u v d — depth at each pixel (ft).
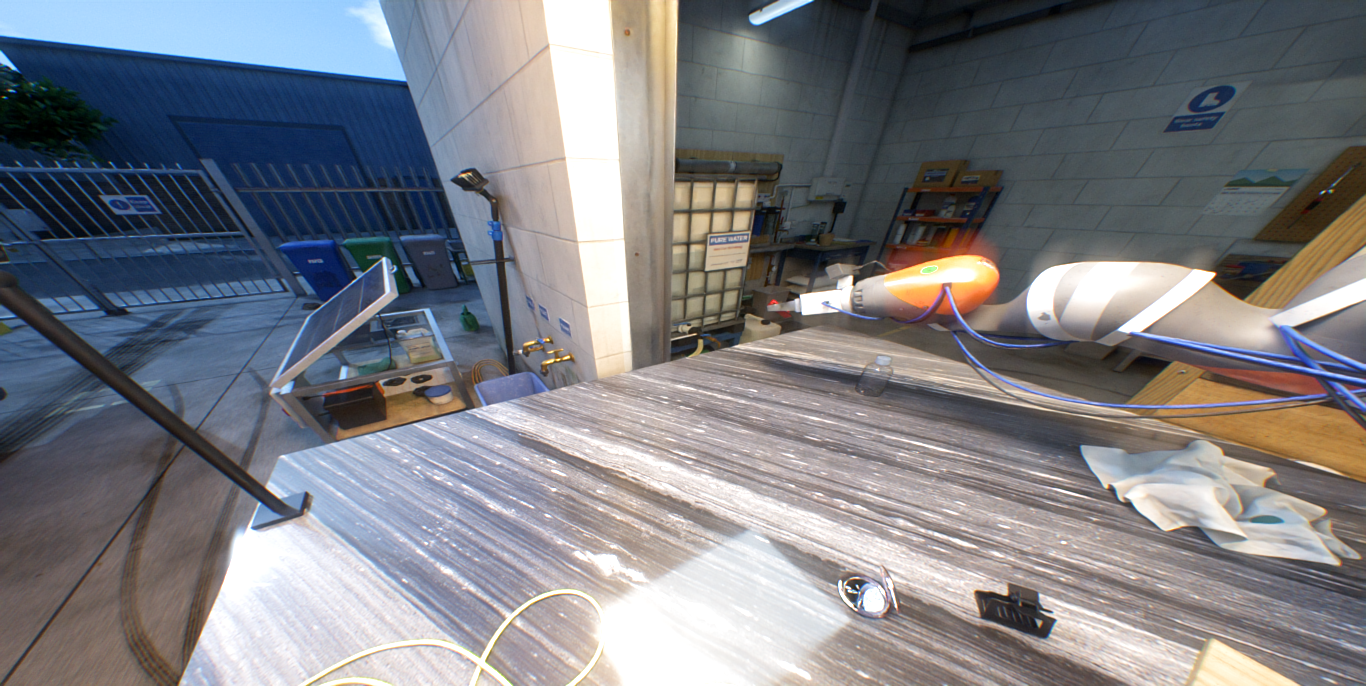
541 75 2.470
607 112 2.605
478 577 1.616
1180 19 7.450
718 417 2.748
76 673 3.362
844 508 1.952
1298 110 6.864
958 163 10.439
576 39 2.293
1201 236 8.187
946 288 1.915
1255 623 1.422
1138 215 8.767
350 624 1.444
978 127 10.414
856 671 1.290
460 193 6.407
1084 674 1.277
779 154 10.624
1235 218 7.779
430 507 1.980
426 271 16.028
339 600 1.529
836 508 1.952
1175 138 7.994
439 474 2.212
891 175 12.584
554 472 2.220
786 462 2.286
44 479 5.678
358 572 1.642
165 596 4.002
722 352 3.858
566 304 3.908
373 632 1.417
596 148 2.699
